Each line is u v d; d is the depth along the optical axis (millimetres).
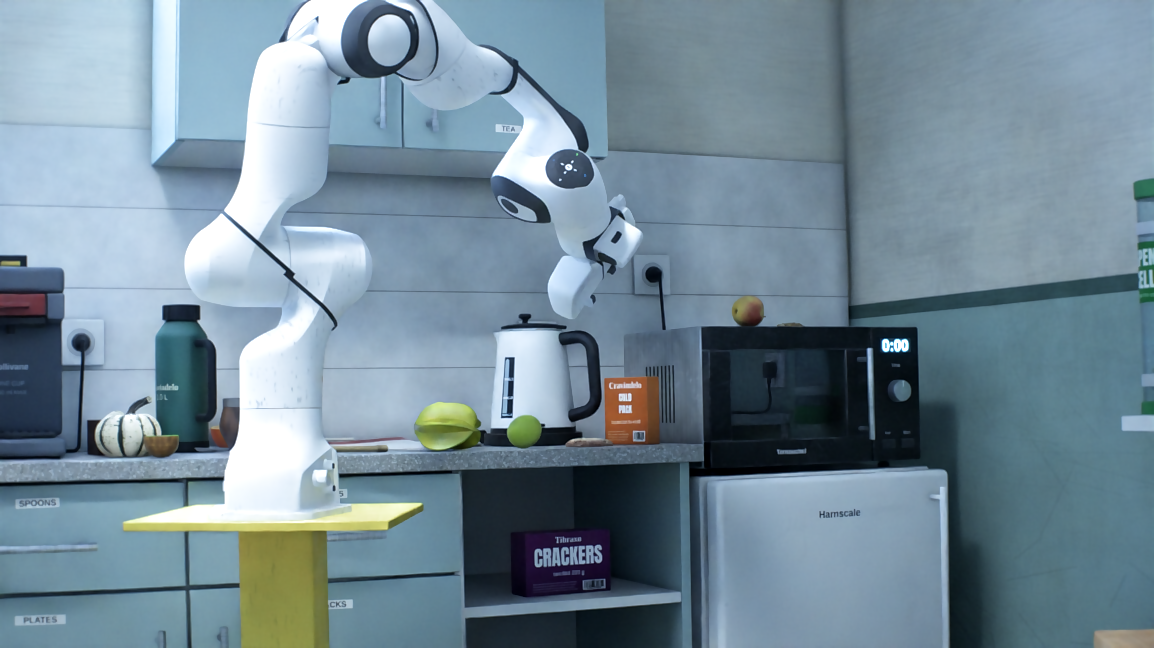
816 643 2746
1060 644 2786
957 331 3082
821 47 3446
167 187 2848
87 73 2805
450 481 2520
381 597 2463
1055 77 2806
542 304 3138
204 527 1905
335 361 2961
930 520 2857
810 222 3402
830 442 2848
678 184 3275
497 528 3068
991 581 2975
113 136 2812
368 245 2999
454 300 3064
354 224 2990
